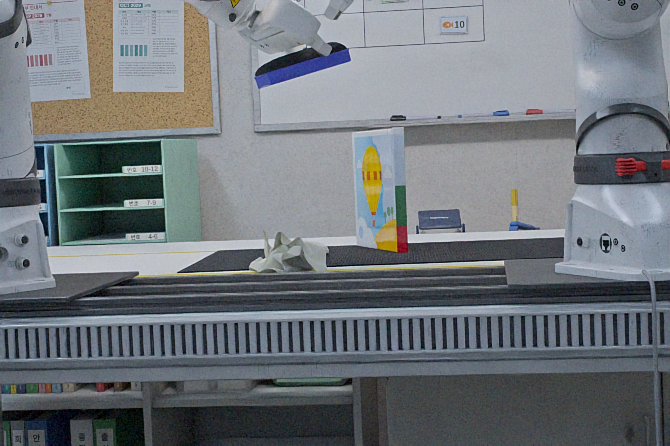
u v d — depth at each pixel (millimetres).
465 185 3078
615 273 1359
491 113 3014
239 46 3127
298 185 3130
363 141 2227
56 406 2836
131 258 2262
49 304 1448
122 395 2878
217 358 1435
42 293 1471
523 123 3051
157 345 1391
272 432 3163
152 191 3117
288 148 3127
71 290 1490
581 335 1334
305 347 1370
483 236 2432
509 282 1373
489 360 1385
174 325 1388
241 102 3135
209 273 1903
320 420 3146
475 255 1991
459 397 2664
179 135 3160
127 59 3152
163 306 1434
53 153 2854
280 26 1802
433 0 3049
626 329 1327
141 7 3140
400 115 3045
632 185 1407
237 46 3128
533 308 1363
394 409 2683
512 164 3061
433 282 1504
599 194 1426
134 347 1395
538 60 3026
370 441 2912
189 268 1979
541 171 3053
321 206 3126
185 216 2952
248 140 3139
